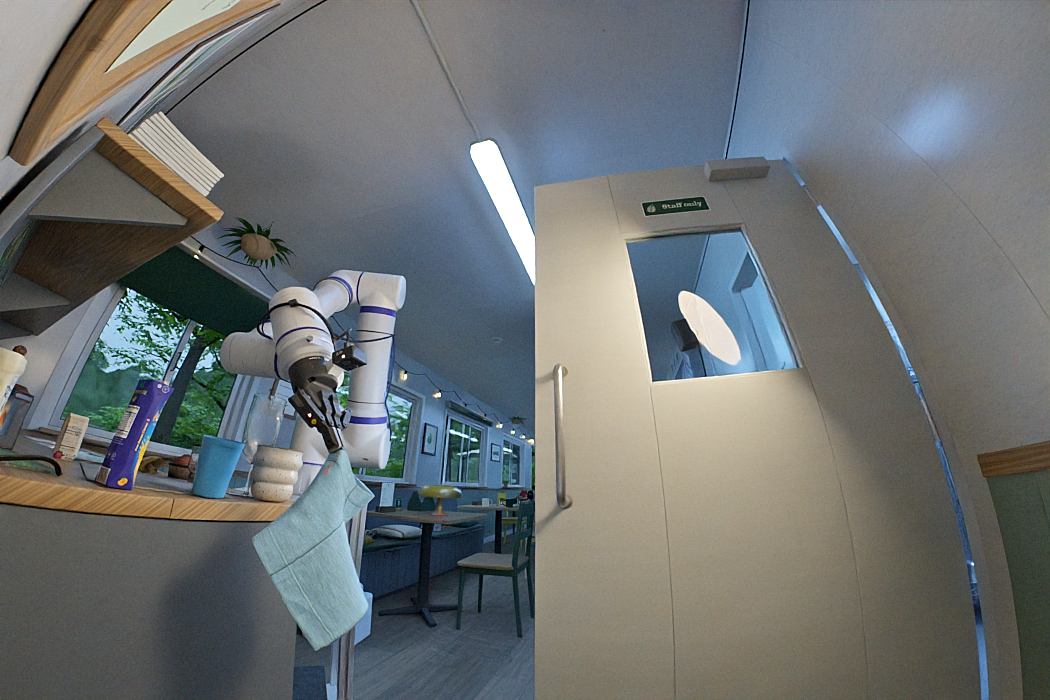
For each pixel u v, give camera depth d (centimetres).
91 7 7.7
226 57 91.7
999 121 26.5
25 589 14.6
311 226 185.9
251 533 42.1
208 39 37.3
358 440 103.1
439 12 90.3
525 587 262.0
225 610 34.1
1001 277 32.9
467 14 91.5
